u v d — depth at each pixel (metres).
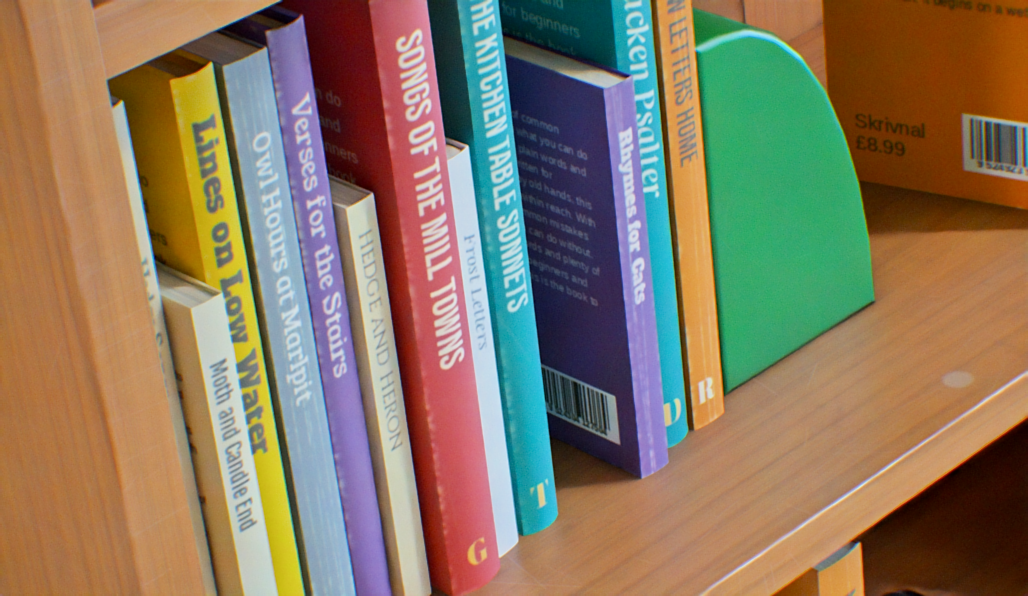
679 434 0.937
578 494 0.917
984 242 1.032
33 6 0.606
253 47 0.765
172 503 0.678
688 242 0.911
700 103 0.904
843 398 0.951
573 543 0.894
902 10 1.036
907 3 1.034
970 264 1.019
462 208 0.833
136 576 0.678
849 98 1.067
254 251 0.782
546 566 0.884
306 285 0.805
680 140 0.893
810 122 0.945
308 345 0.806
